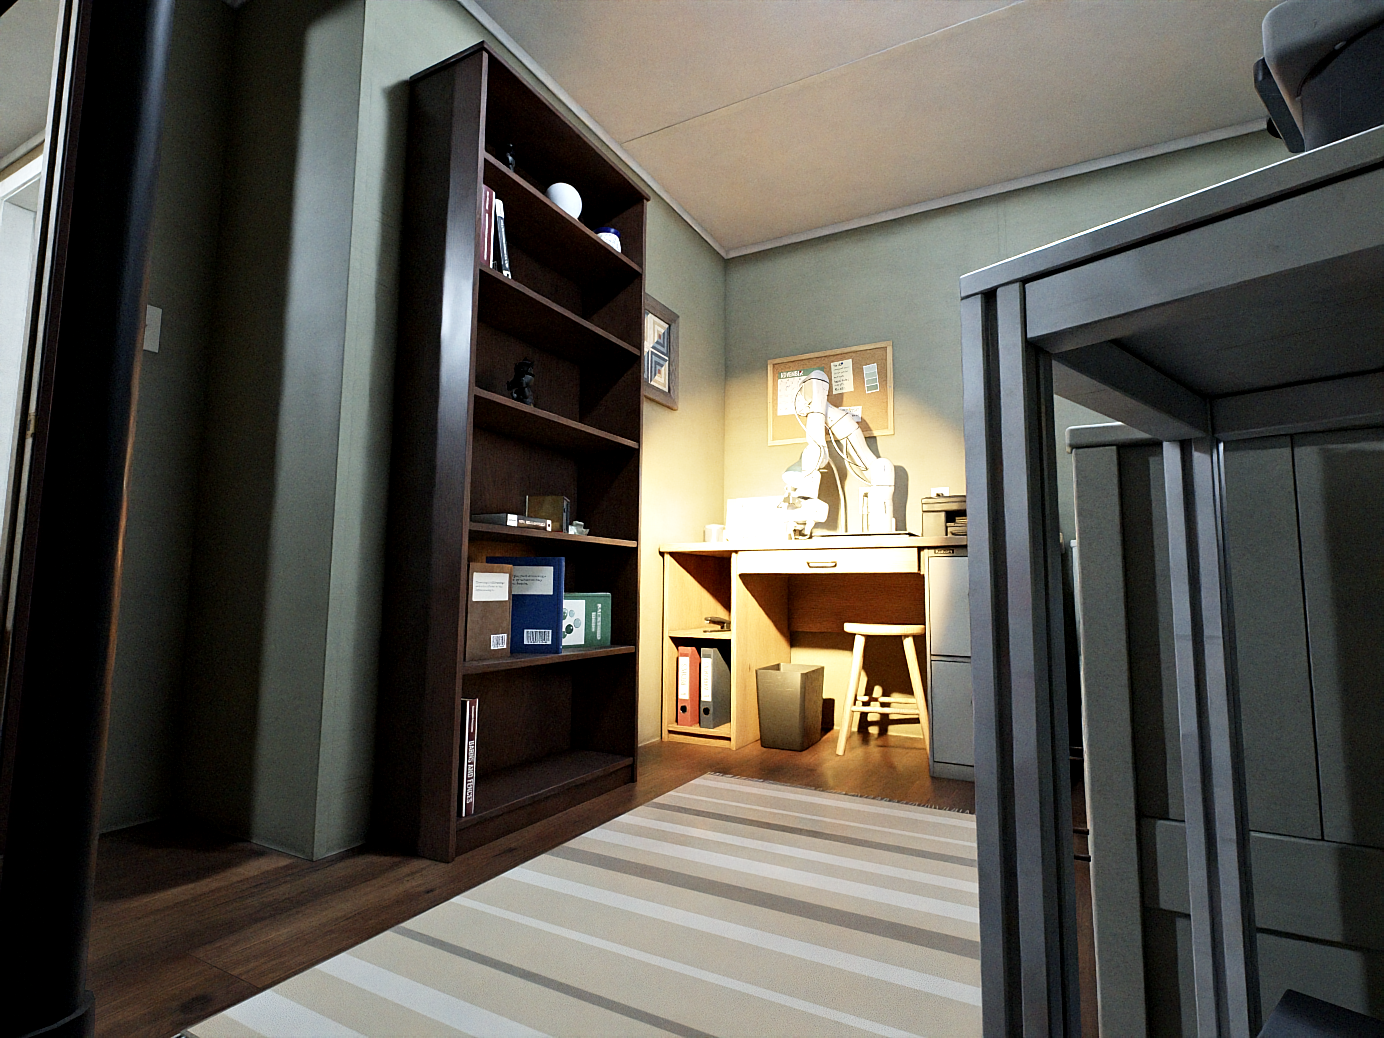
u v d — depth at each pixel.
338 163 1.640
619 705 2.107
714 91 2.293
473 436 1.875
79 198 0.195
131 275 0.199
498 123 1.887
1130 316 0.377
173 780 1.732
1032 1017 0.384
